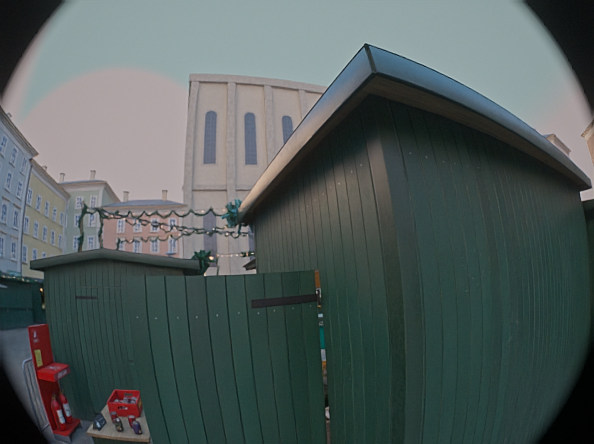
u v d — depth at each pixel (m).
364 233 1.119
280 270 2.182
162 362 1.125
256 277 1.401
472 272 1.036
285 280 1.461
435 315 0.929
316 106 1.137
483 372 0.980
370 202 1.072
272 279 1.433
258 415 1.252
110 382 3.041
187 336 1.203
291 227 1.929
